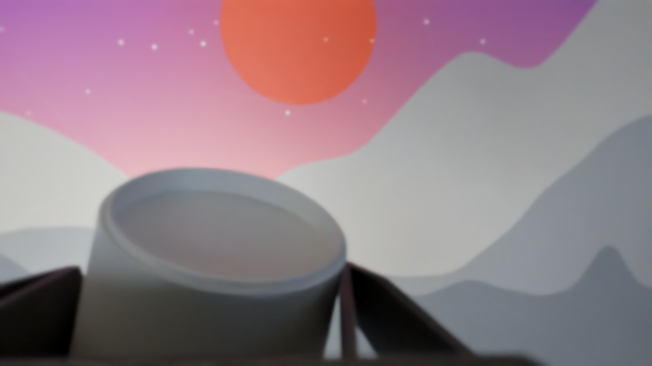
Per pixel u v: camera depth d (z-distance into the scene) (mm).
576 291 460
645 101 432
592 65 425
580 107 430
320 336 98
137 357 81
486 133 431
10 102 409
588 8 416
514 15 414
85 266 435
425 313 85
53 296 96
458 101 425
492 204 442
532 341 467
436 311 457
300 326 89
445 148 431
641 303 465
